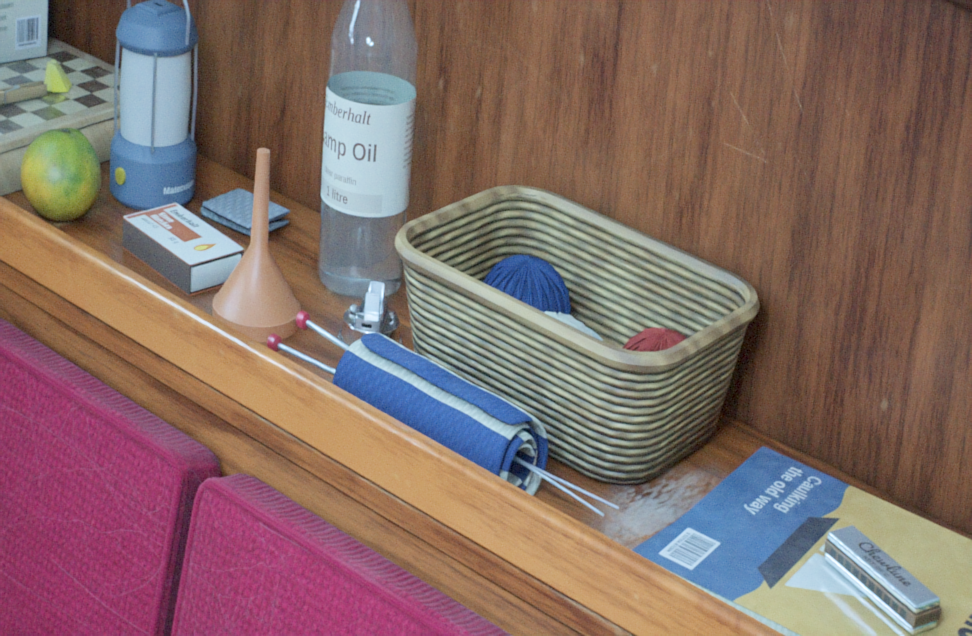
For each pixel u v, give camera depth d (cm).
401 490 148.3
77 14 213.8
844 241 157.4
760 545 145.4
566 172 174.3
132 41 185.7
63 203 182.9
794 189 159.5
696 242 166.7
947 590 142.6
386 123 173.4
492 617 145.4
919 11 149.3
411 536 149.9
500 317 155.8
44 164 182.2
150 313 163.5
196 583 155.1
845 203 156.7
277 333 169.4
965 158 149.0
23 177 183.8
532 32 173.9
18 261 174.3
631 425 151.6
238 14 197.4
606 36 168.8
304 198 196.0
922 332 154.2
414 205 186.7
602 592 137.4
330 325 173.3
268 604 150.2
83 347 171.6
